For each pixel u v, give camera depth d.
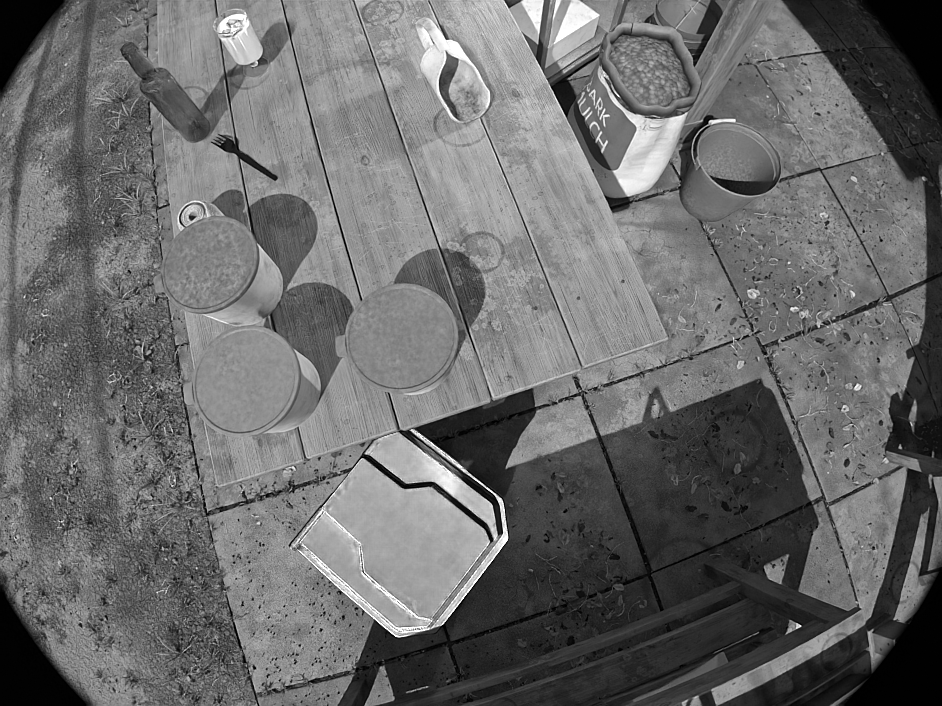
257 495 1.426
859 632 0.732
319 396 0.711
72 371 1.551
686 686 0.793
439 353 0.603
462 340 0.729
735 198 1.376
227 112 0.854
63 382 1.541
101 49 1.945
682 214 1.617
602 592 1.337
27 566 1.387
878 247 1.569
